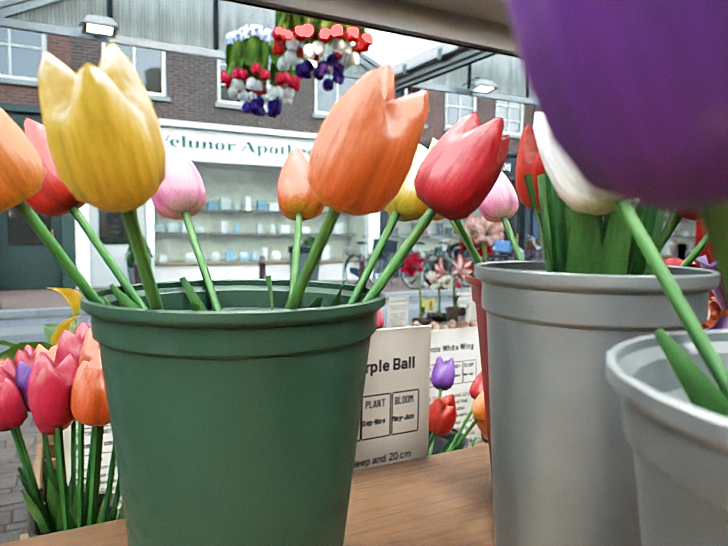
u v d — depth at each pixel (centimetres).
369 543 45.2
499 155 33.5
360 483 55.9
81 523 57.0
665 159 8.1
